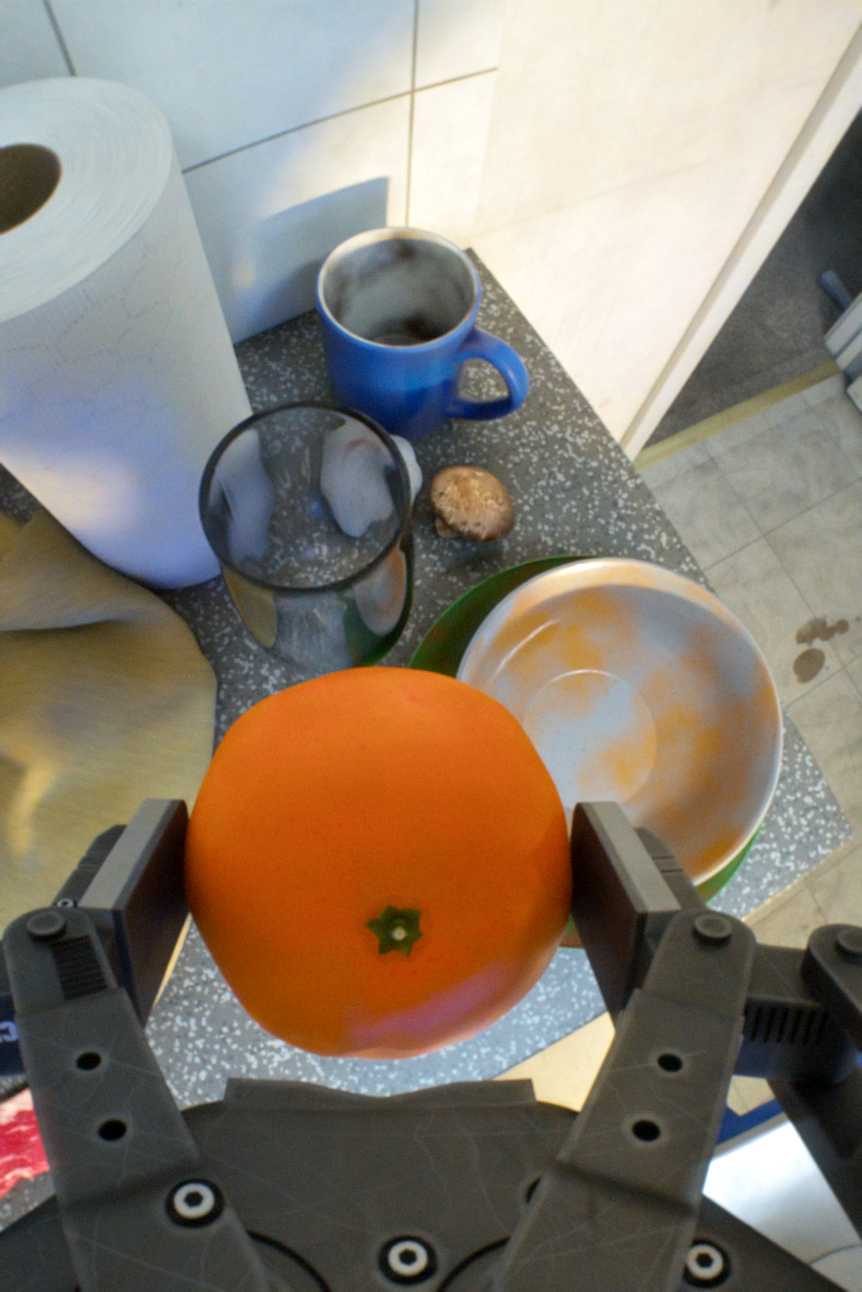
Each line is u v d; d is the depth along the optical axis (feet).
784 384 4.865
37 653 1.192
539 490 1.362
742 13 1.139
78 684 1.176
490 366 1.424
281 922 0.349
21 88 0.649
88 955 0.272
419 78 1.008
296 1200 0.178
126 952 0.317
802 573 4.534
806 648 4.415
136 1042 0.210
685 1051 0.209
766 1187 1.324
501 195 1.412
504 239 1.562
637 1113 0.186
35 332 0.600
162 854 0.376
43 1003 0.243
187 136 0.921
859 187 5.452
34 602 1.144
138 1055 0.205
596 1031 3.114
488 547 1.333
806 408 4.835
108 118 0.631
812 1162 1.337
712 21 1.137
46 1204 0.169
